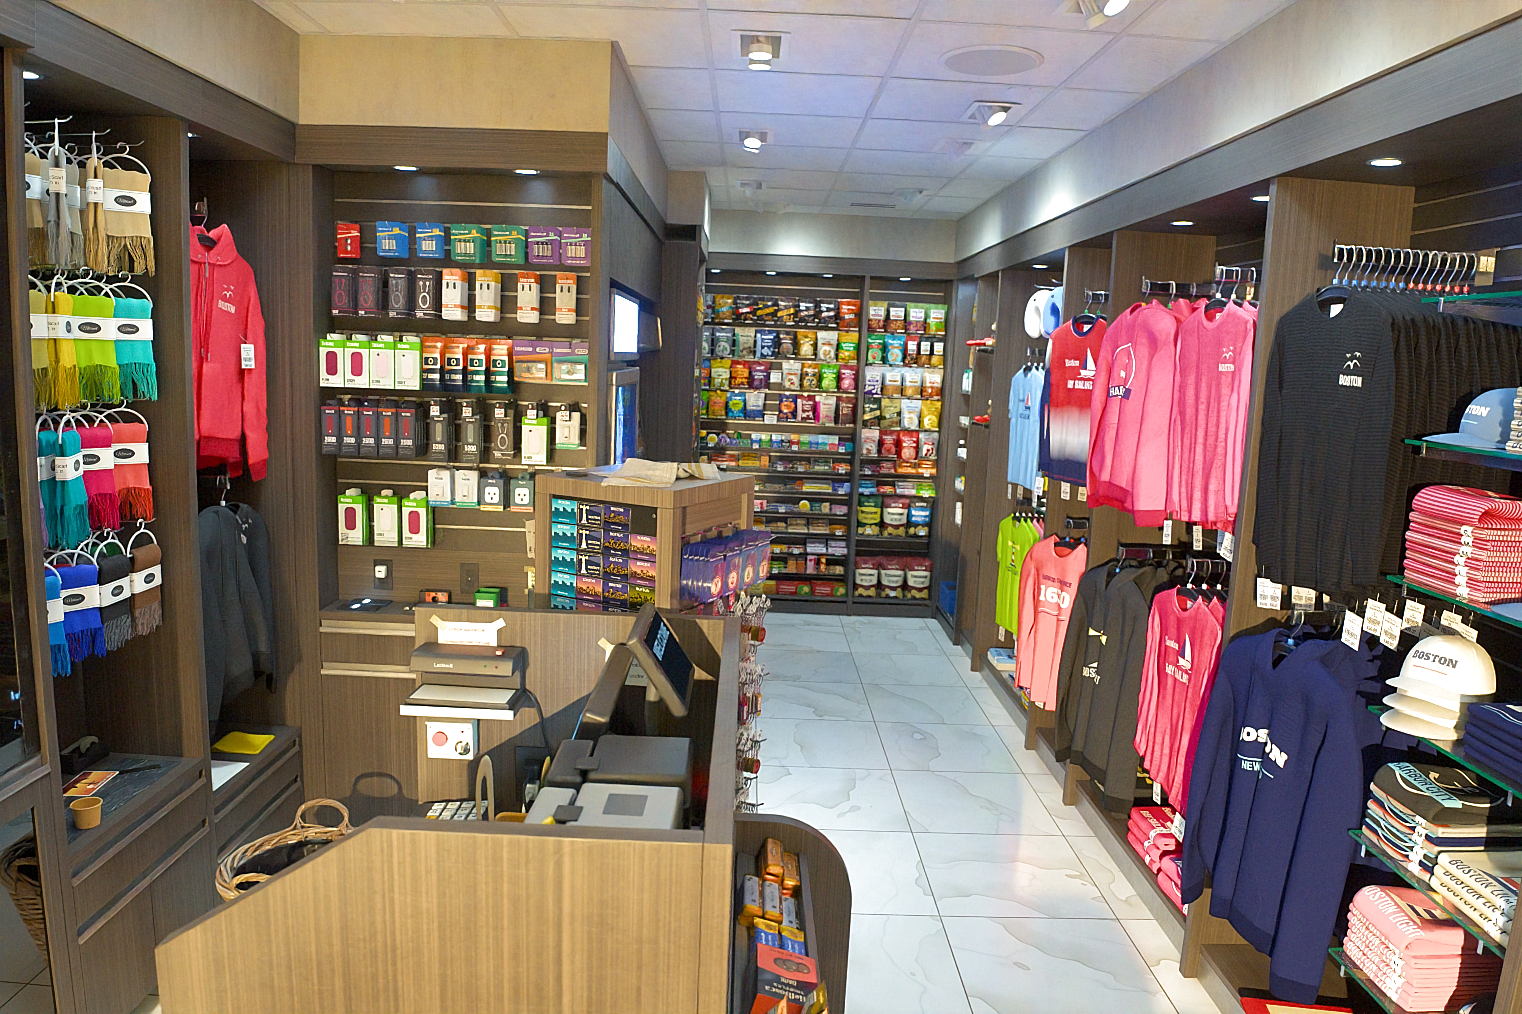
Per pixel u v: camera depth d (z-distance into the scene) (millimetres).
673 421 5635
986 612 6037
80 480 2399
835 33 3022
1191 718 3115
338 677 3513
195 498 2786
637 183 4075
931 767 4617
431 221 3457
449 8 2903
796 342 7330
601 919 1018
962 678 5955
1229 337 2953
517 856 1008
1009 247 5484
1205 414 3095
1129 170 3676
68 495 2314
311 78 3185
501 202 3450
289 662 3504
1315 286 2722
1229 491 2939
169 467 2743
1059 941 3221
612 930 1020
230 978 1027
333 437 3427
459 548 3628
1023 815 4147
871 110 3938
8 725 2119
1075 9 2710
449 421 3439
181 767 2796
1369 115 2221
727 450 7443
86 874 2319
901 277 6984
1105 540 4082
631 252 4127
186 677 2833
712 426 7416
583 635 1870
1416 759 2359
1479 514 1914
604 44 3179
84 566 2419
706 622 1868
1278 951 2422
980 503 6506
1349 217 2695
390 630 3488
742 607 2191
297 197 3270
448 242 3468
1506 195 2330
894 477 7481
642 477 2039
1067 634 4006
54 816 2207
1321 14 2391
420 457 3578
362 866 1008
